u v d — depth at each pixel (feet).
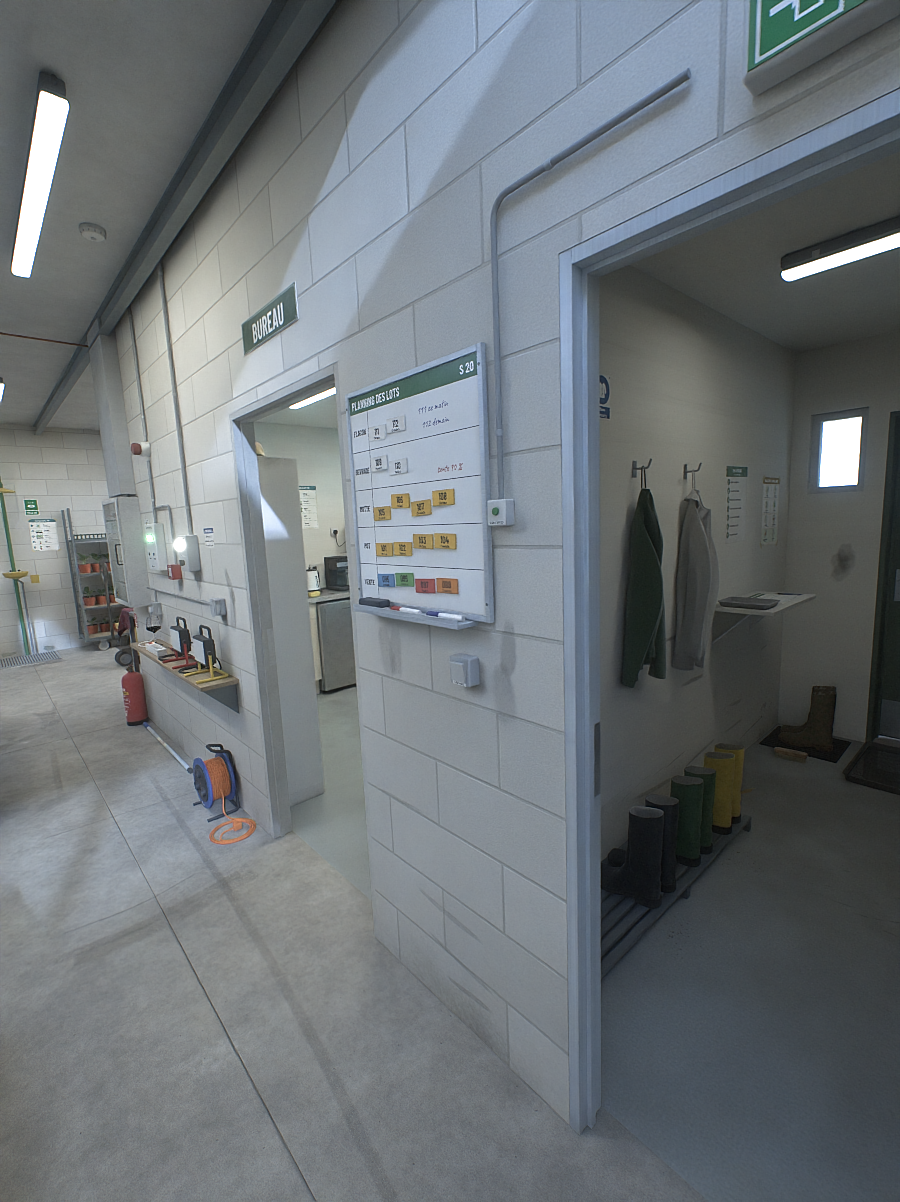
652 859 6.504
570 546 3.704
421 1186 4.111
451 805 5.096
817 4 2.227
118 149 6.736
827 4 2.204
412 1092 4.791
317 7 4.596
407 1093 4.784
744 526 10.191
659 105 2.897
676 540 8.407
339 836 8.775
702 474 8.827
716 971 5.898
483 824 4.782
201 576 9.791
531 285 3.657
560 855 4.145
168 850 8.602
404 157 4.414
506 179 3.695
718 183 2.739
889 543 10.830
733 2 2.586
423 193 4.306
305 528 17.279
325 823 9.176
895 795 9.244
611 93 3.081
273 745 8.604
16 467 22.756
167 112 6.179
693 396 8.391
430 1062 5.049
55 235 8.591
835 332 10.052
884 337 10.240
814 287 7.911
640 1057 5.007
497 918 4.809
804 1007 5.430
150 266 8.928
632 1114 4.537
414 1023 5.448
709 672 9.675
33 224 7.775
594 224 3.262
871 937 6.262
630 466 7.331
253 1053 5.212
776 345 10.540
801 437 11.450
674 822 6.705
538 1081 4.686
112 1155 4.409
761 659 11.442
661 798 6.993
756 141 2.591
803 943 6.221
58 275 9.907
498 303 3.850
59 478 23.766
